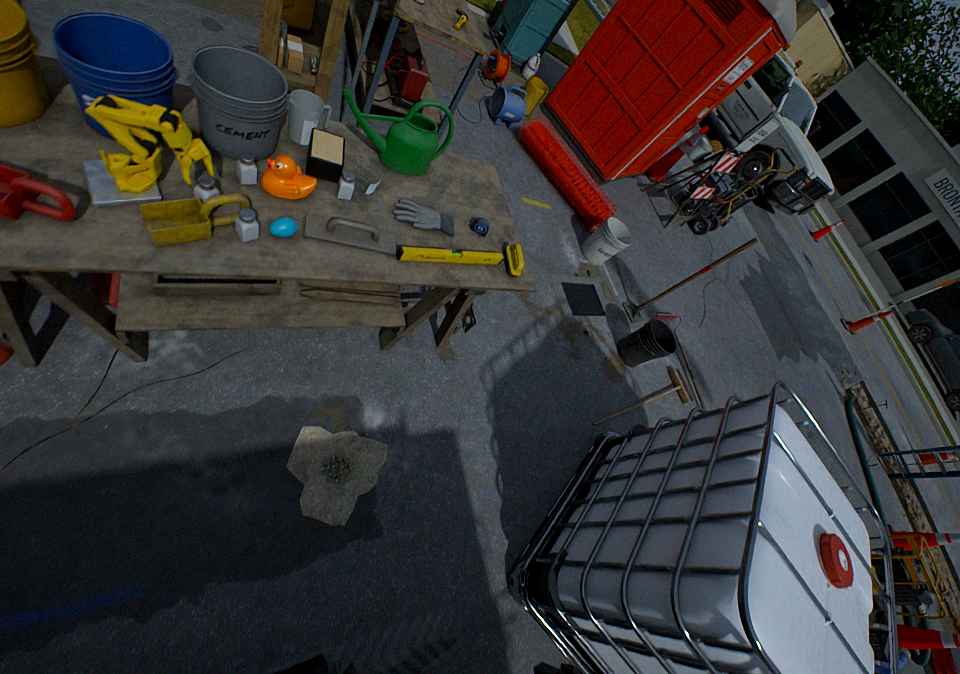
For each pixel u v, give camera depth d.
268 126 1.090
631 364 3.026
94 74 0.805
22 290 1.153
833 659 1.089
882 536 1.652
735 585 1.048
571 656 1.698
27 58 0.774
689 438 1.812
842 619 1.208
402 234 1.365
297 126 1.231
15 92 0.796
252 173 1.100
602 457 2.358
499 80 3.891
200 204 0.957
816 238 10.788
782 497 1.335
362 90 2.504
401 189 1.459
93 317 1.100
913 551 3.631
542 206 3.416
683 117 3.690
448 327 1.954
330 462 1.631
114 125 0.802
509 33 4.246
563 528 1.997
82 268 0.818
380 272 1.246
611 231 3.402
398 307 1.815
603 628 1.388
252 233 1.038
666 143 4.153
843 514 1.540
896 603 3.601
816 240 10.798
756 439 1.500
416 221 1.400
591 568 1.494
